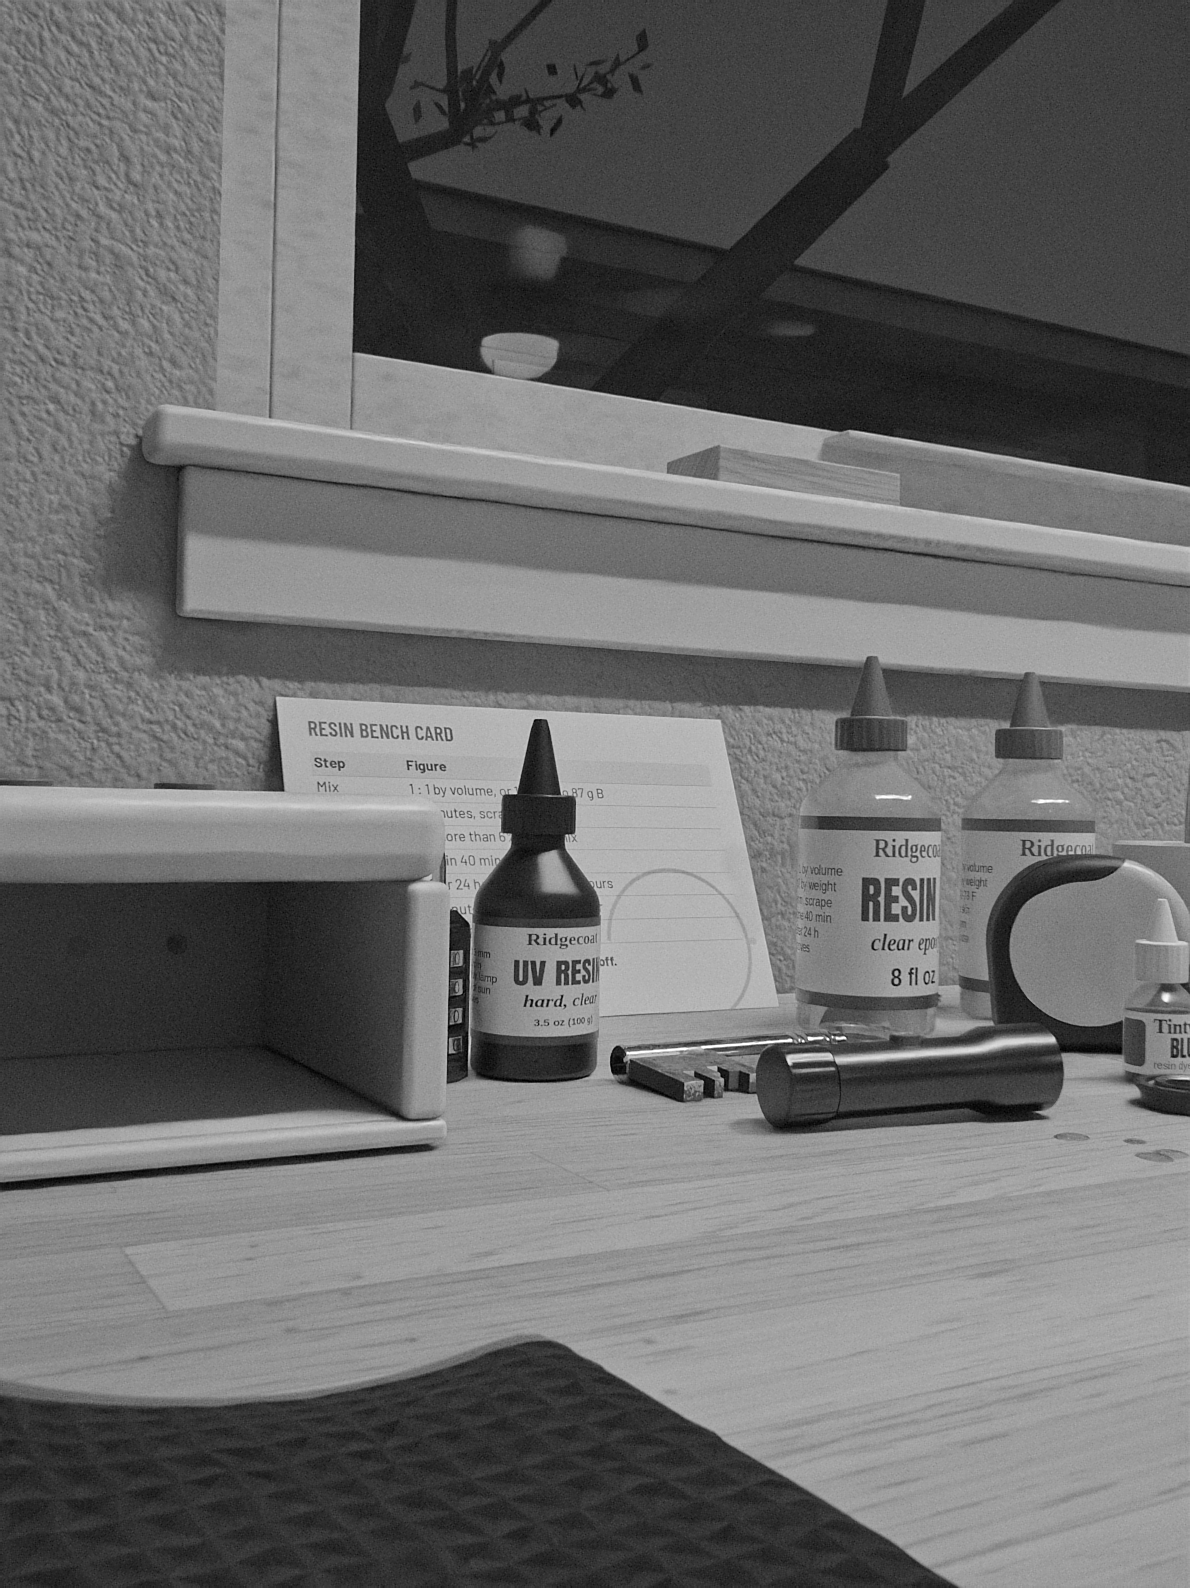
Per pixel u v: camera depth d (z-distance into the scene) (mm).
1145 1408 225
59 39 584
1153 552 820
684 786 699
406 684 651
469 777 649
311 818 368
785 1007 677
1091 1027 558
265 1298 268
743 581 716
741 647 716
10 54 575
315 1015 444
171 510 604
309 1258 292
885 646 756
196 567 596
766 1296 274
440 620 644
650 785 691
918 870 586
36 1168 338
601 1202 337
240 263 662
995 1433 215
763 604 722
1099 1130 425
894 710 775
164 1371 233
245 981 490
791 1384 232
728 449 701
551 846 494
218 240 613
